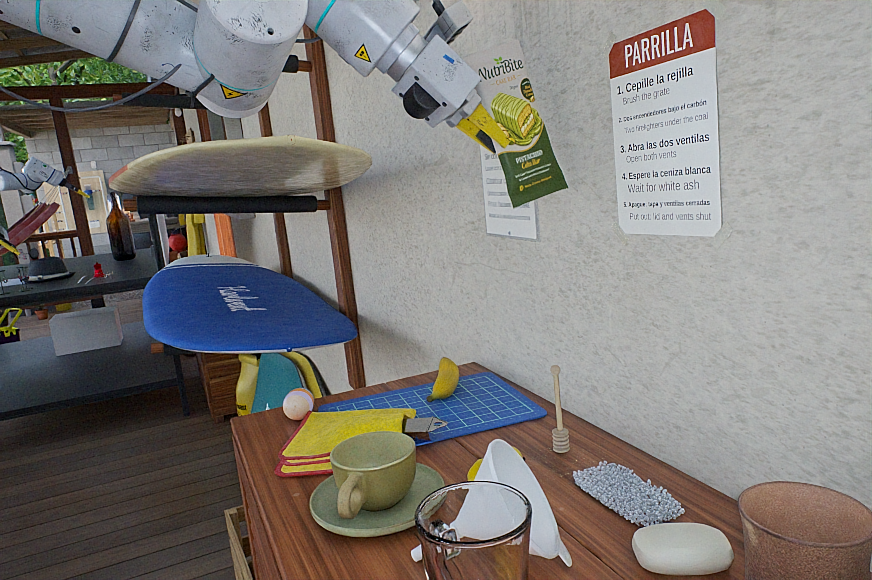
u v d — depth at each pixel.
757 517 0.502
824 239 0.526
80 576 2.178
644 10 0.664
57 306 7.350
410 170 1.323
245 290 2.117
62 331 4.289
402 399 1.017
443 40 0.707
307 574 0.602
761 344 0.599
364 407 0.999
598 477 0.701
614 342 0.798
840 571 0.433
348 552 0.630
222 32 0.627
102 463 3.070
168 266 2.828
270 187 1.415
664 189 0.676
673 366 0.710
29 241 6.999
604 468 0.726
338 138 1.768
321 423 0.932
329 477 0.748
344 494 0.629
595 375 0.847
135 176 1.231
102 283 3.325
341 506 0.627
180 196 1.680
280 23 0.629
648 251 0.716
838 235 0.515
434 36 0.703
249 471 0.828
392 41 0.685
